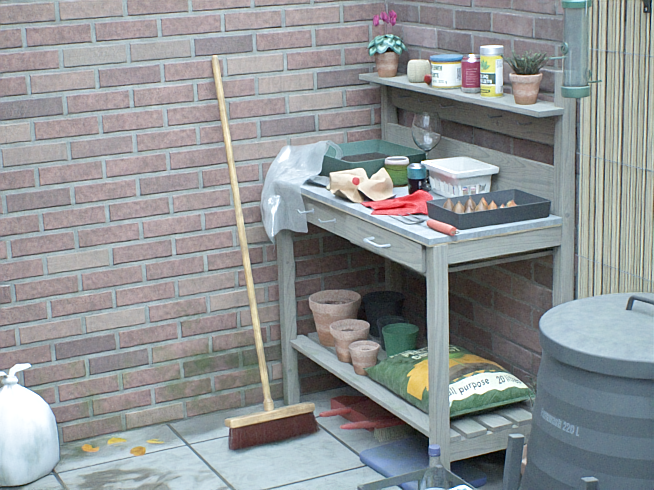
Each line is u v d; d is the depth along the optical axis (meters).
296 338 4.692
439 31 4.360
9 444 4.120
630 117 3.506
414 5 4.488
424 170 4.074
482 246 3.694
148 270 4.492
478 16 4.136
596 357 2.811
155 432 4.569
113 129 4.331
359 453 4.338
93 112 4.289
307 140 4.655
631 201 3.554
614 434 2.825
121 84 4.311
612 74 3.546
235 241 4.614
